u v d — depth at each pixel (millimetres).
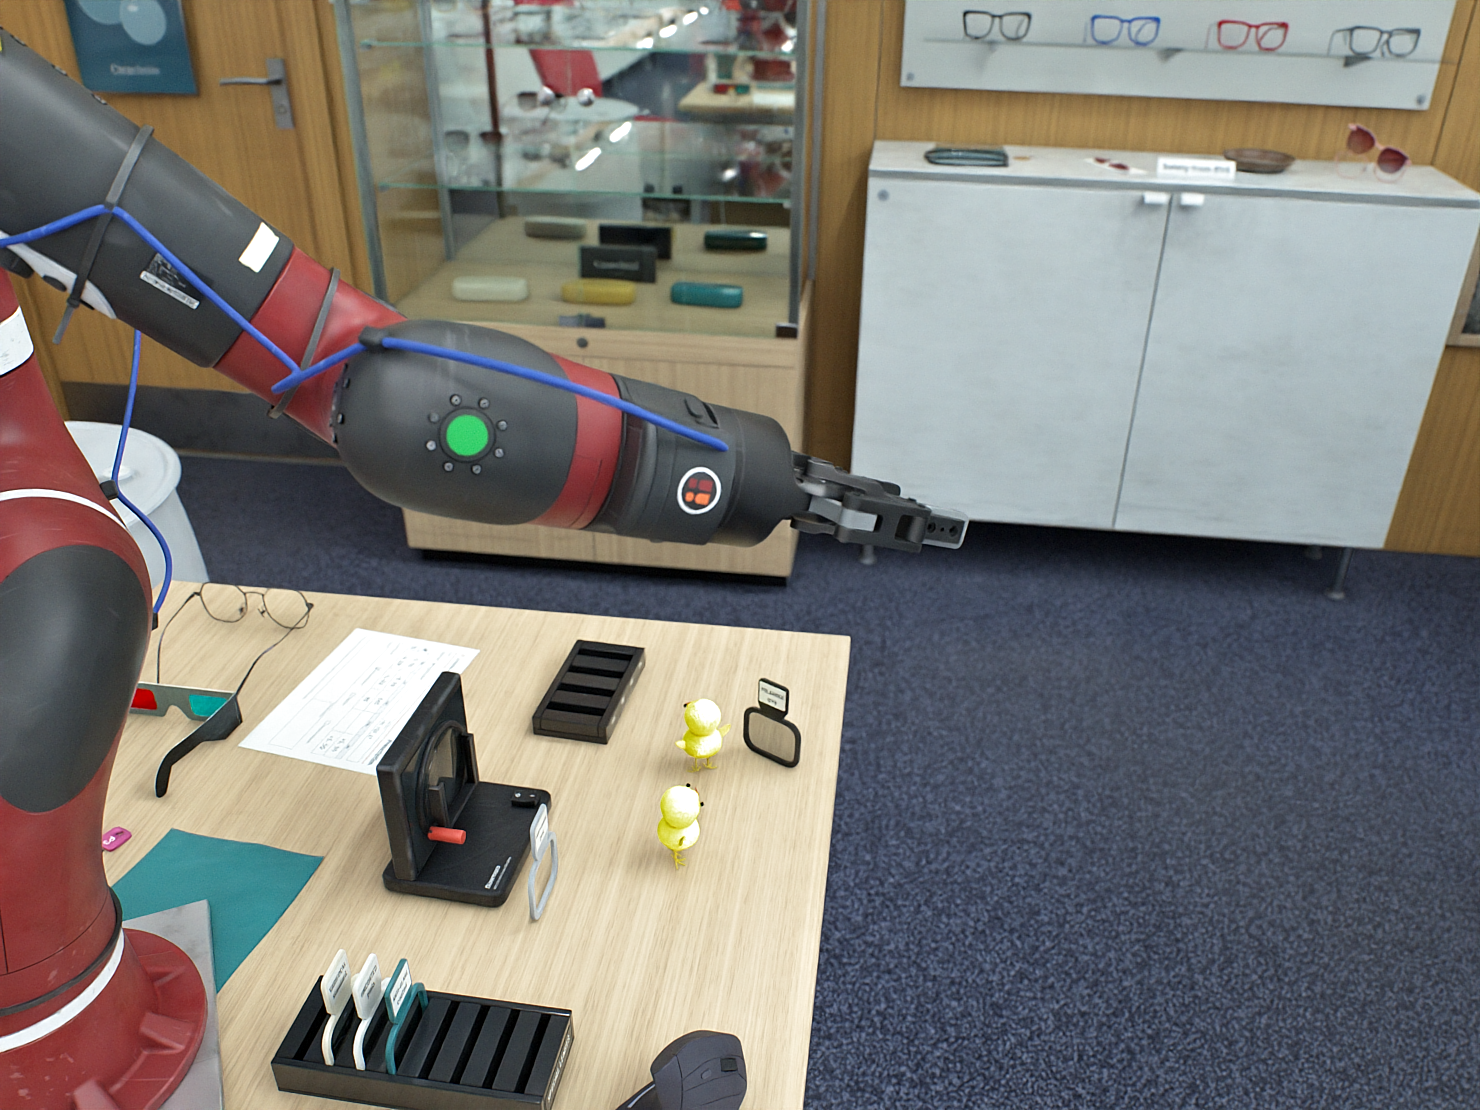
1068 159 2503
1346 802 2157
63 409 3343
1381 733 2334
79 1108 752
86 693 662
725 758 1118
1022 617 2686
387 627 1302
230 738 1132
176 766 1095
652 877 984
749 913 952
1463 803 2156
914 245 2460
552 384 524
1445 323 2397
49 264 583
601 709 1148
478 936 926
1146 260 2414
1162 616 2698
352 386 539
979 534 3021
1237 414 2547
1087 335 2505
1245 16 2415
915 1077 1651
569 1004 872
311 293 645
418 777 932
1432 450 2839
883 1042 1701
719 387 2506
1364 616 2708
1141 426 2587
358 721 1157
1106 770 2229
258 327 630
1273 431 2555
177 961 869
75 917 721
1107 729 2337
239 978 886
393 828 923
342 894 962
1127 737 2316
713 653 1268
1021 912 1920
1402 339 2424
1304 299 2411
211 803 1052
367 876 980
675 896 966
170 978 859
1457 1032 1720
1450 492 2884
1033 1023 1732
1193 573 2867
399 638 1282
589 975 895
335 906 950
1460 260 2334
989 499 2718
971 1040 1705
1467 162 2520
